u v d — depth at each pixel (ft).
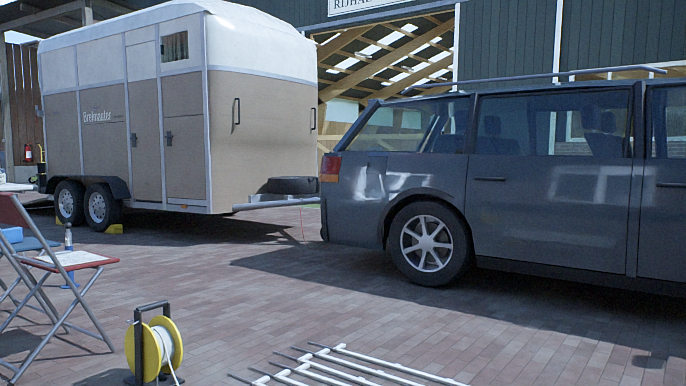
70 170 21.627
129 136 18.814
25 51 46.676
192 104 16.564
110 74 19.267
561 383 7.042
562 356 7.967
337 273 13.164
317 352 7.991
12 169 46.153
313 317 9.664
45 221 22.421
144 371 6.758
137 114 18.416
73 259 7.928
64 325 8.620
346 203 12.989
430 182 11.554
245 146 17.208
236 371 7.297
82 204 20.509
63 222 21.050
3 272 13.168
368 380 7.035
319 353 7.823
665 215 8.932
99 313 9.878
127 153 19.012
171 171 17.483
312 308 10.216
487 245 10.900
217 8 16.440
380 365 7.528
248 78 16.814
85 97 20.457
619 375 7.338
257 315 9.764
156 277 12.656
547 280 12.675
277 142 18.365
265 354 7.903
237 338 8.569
